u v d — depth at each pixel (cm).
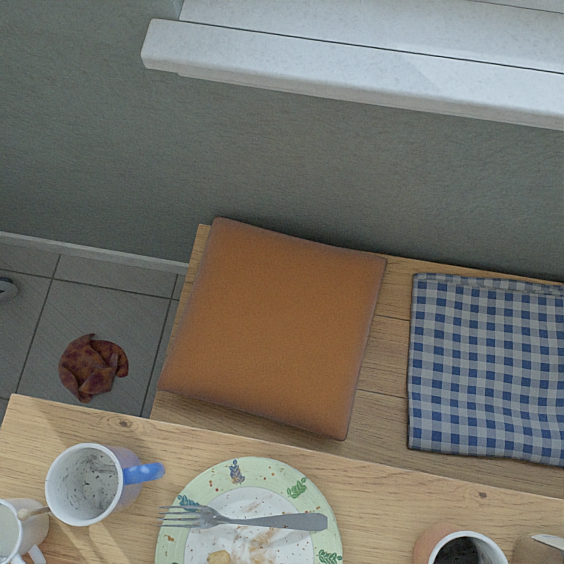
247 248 97.0
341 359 91.4
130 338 148.6
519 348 98.6
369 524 65.2
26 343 148.8
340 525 65.2
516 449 92.1
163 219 117.2
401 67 56.1
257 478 64.5
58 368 144.0
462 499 65.8
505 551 64.0
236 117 74.2
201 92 70.3
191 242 128.5
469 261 108.1
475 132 67.8
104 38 63.7
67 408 69.8
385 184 84.2
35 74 73.5
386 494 66.1
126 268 154.4
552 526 64.7
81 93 75.9
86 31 63.1
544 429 92.4
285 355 91.2
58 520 66.0
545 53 56.2
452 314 100.2
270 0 58.9
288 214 102.0
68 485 62.7
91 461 67.2
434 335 99.4
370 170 81.0
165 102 74.0
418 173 79.4
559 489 92.7
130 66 67.9
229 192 97.6
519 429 92.5
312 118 71.1
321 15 58.2
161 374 94.3
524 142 68.0
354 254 98.0
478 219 90.0
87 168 99.4
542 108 54.4
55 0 59.1
